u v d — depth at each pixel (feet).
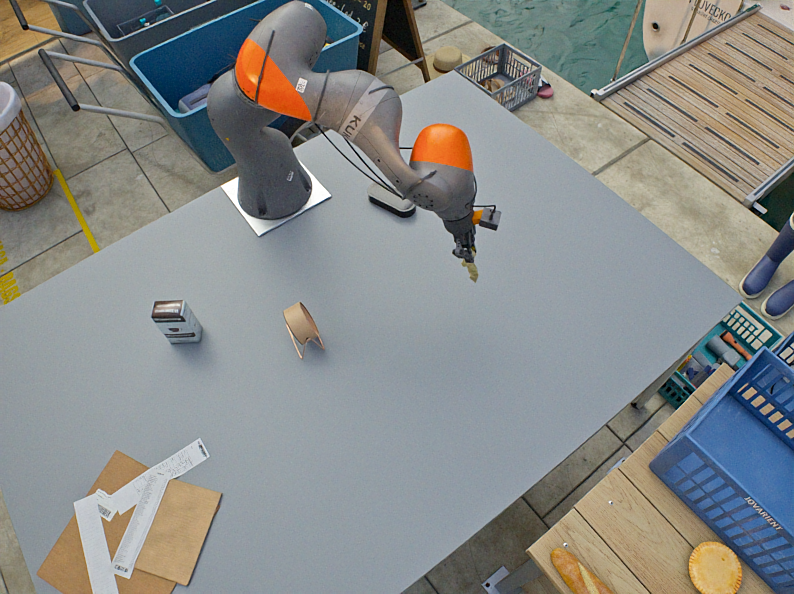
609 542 3.747
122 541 3.960
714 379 4.372
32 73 11.773
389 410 4.491
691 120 10.158
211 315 5.023
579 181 5.780
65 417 4.518
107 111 6.470
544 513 6.489
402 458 4.276
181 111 8.122
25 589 6.106
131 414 4.523
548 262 5.229
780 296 7.713
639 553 3.696
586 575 3.530
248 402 4.560
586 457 6.832
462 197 3.802
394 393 4.569
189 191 9.489
